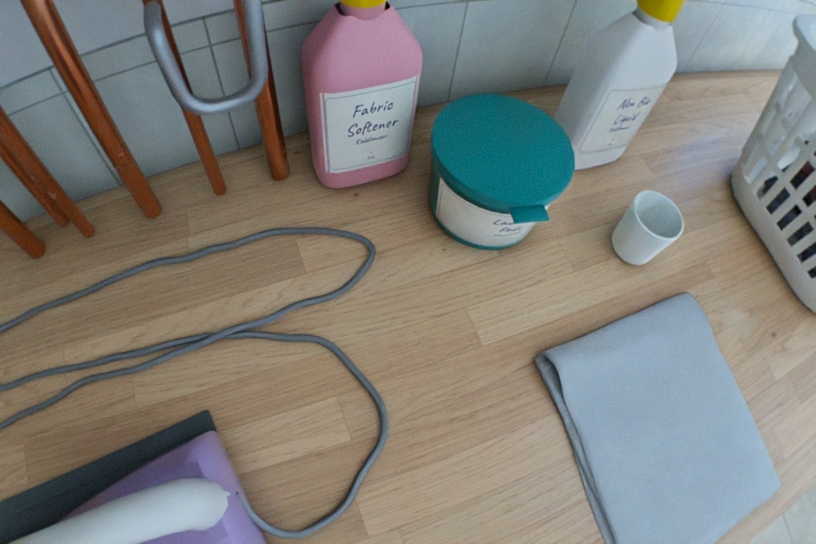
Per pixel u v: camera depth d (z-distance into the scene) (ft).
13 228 1.325
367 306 1.480
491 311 1.491
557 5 1.546
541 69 1.858
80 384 1.307
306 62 1.215
